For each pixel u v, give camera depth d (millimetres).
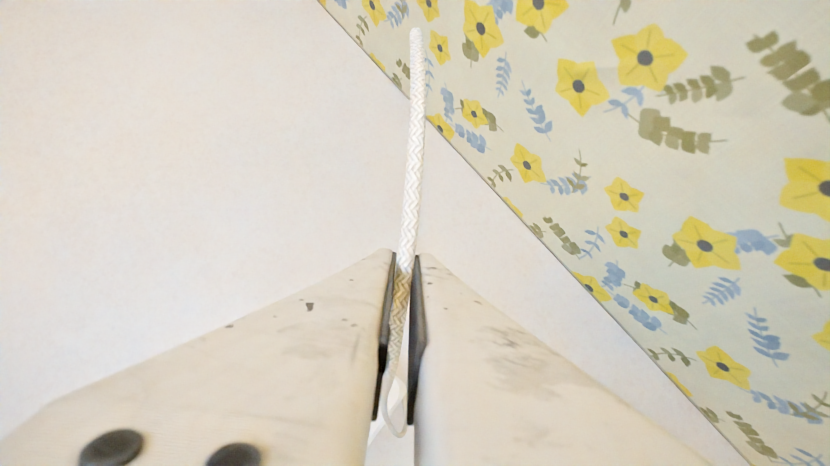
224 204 492
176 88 538
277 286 467
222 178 503
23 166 477
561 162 420
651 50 290
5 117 495
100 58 539
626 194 380
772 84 248
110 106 517
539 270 515
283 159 522
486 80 436
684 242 361
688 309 403
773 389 380
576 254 489
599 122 358
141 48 552
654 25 279
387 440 427
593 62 329
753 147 276
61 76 523
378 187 526
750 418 424
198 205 488
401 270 101
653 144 330
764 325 348
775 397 383
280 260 477
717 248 340
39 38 537
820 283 293
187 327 440
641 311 458
